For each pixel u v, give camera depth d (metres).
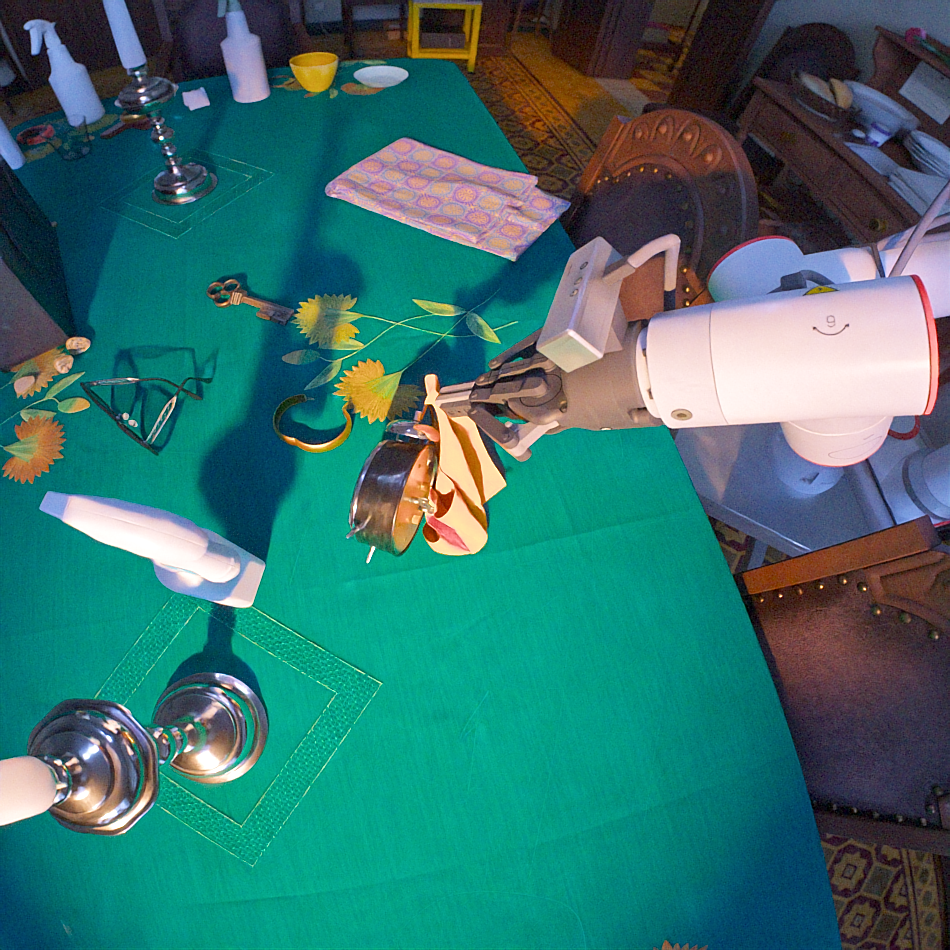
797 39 1.194
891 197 0.859
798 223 1.317
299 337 0.585
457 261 0.661
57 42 0.613
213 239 0.649
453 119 0.836
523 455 0.323
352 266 0.642
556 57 2.643
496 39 2.448
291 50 1.196
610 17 2.134
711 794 0.410
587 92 2.415
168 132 0.588
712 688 0.454
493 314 0.624
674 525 0.523
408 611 0.464
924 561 0.372
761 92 1.084
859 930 0.871
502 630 0.464
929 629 0.368
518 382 0.333
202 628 0.439
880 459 0.597
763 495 0.765
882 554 0.410
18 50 1.952
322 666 0.436
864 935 0.863
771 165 1.483
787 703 0.520
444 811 0.392
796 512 0.758
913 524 0.378
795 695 0.509
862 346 0.189
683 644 0.471
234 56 0.727
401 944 0.337
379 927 0.342
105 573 0.449
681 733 0.434
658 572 0.500
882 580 0.415
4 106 2.174
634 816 0.399
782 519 0.750
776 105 1.063
